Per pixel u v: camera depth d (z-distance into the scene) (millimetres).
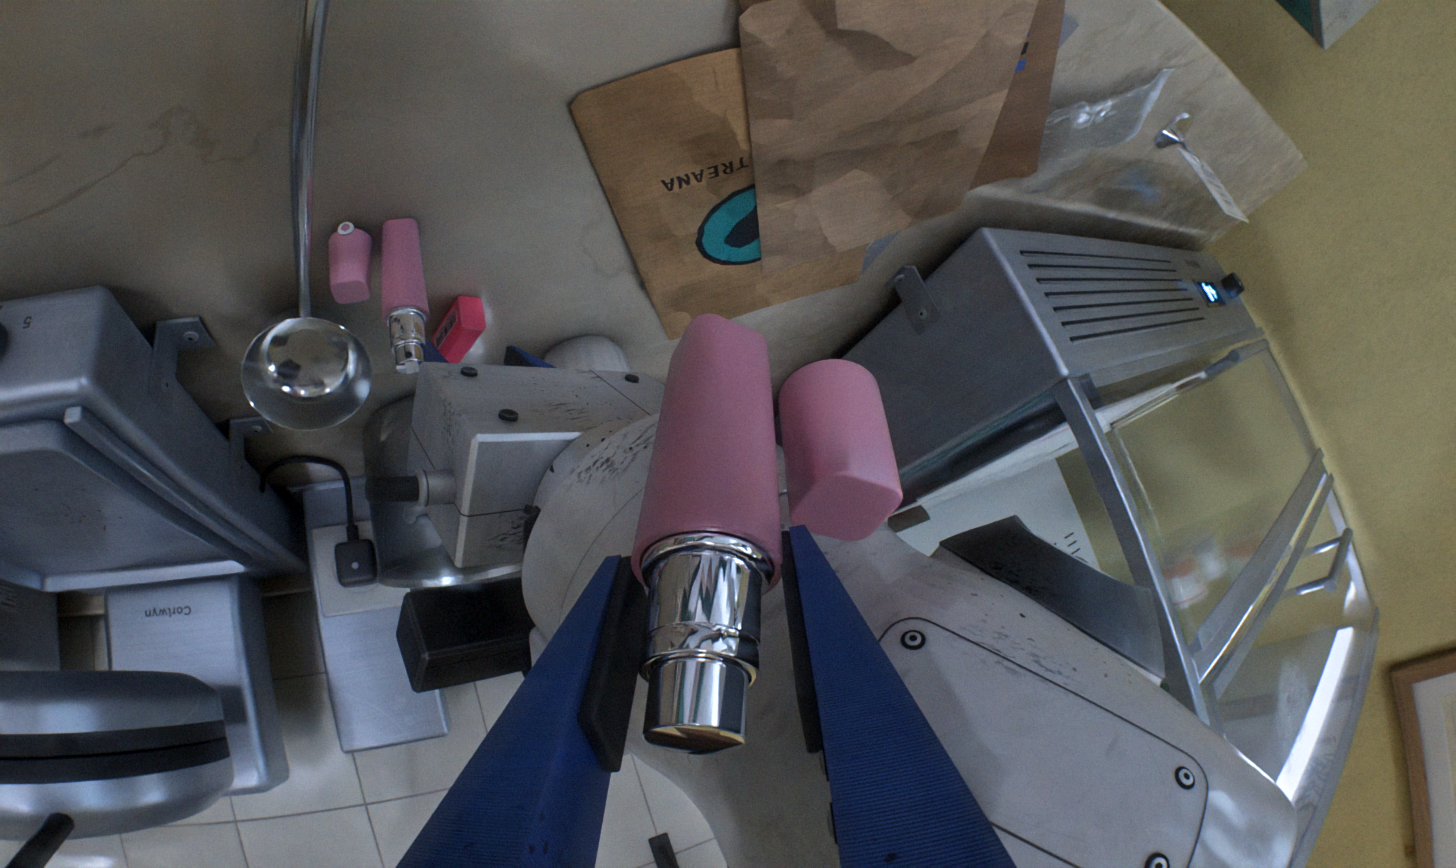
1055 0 218
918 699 81
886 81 249
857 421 100
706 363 99
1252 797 54
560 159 252
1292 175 505
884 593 102
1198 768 59
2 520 223
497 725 55
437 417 181
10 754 138
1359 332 496
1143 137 355
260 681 418
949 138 302
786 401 113
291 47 158
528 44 193
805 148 280
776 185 303
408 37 174
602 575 82
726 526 72
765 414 94
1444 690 329
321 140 197
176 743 217
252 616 444
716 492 76
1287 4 297
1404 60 356
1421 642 383
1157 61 275
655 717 58
